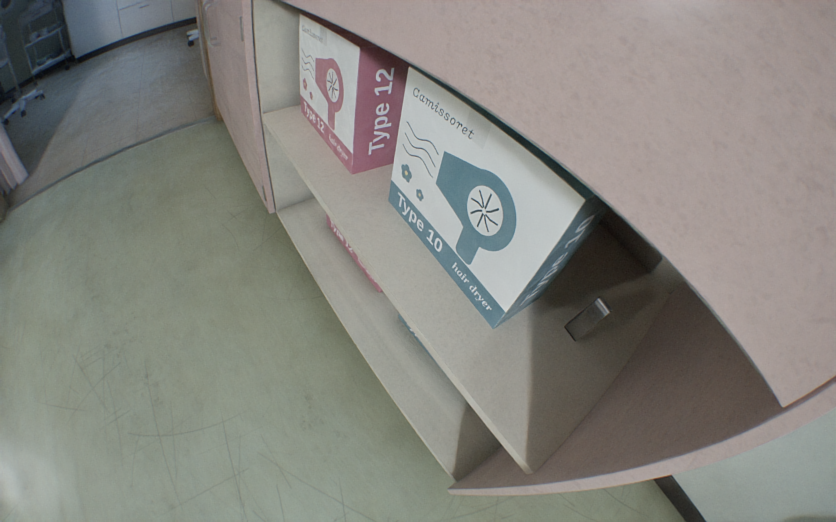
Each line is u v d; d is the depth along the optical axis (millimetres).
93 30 1734
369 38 211
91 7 1558
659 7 72
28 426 404
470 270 393
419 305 403
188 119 1274
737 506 371
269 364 696
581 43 103
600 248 523
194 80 1549
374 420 658
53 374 519
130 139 1144
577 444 273
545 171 254
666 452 134
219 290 788
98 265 749
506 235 321
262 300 794
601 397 351
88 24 1653
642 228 115
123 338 644
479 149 309
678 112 85
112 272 748
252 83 579
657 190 104
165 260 811
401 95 470
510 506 565
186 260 824
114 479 435
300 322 775
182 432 554
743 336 85
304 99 610
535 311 422
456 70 163
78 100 1382
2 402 395
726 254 86
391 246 455
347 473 578
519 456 301
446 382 638
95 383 552
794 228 59
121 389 568
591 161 124
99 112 1285
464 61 156
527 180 273
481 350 376
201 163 1088
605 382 365
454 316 400
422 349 677
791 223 60
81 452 438
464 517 545
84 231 809
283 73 595
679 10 66
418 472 599
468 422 590
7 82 1427
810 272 56
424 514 543
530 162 263
